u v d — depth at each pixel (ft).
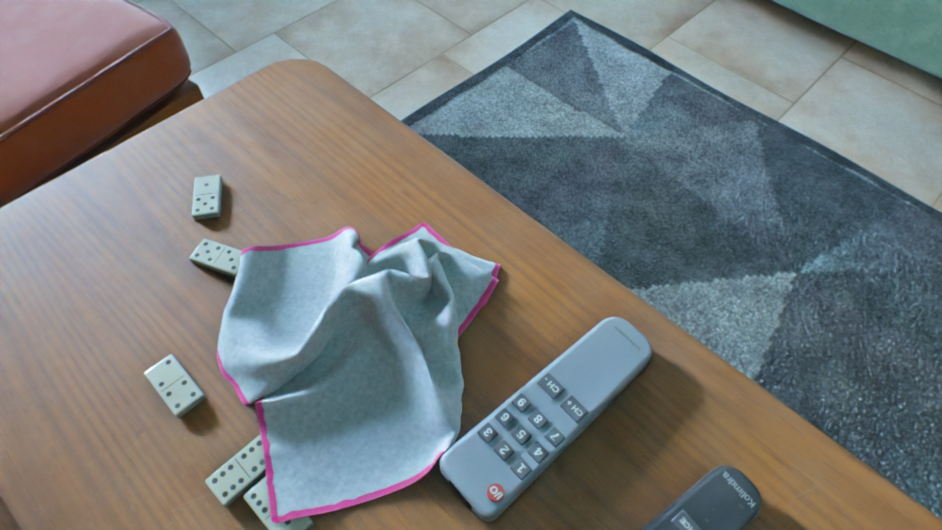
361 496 1.380
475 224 1.836
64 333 1.601
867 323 3.254
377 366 1.555
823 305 3.312
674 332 1.642
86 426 1.463
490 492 1.326
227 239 1.785
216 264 1.703
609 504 1.387
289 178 1.925
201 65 4.369
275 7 4.782
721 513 1.322
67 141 2.730
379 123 2.075
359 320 1.593
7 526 1.284
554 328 1.641
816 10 4.172
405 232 1.814
